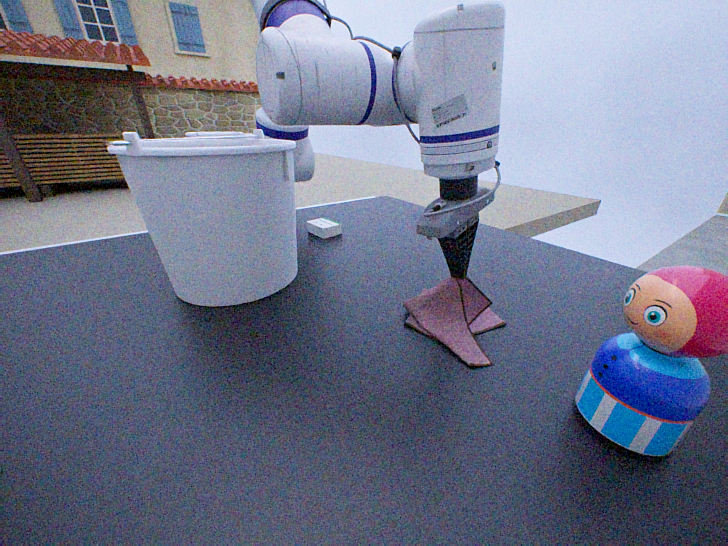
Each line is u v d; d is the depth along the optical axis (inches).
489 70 12.29
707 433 13.02
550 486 11.10
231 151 17.25
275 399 14.60
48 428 13.19
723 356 17.37
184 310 21.59
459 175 14.37
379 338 18.79
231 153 17.28
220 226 19.07
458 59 12.01
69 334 19.11
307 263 28.95
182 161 16.80
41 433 12.98
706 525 10.03
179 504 10.56
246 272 21.31
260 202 19.88
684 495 10.84
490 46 11.91
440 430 13.13
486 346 18.12
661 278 10.44
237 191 18.59
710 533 9.83
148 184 17.59
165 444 12.54
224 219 18.96
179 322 20.28
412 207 48.71
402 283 25.32
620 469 11.65
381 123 17.16
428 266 28.38
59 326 19.86
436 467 11.71
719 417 13.74
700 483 11.20
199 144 25.91
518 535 9.77
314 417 13.71
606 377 12.06
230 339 18.68
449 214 14.91
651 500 10.69
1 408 14.12
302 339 18.69
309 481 11.25
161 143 23.76
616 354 11.91
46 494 10.84
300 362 16.88
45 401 14.48
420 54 12.87
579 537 9.73
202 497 10.76
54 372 16.18
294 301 22.72
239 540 9.65
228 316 20.93
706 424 13.41
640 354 11.35
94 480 11.27
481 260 29.65
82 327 19.77
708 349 9.57
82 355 17.37
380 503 10.60
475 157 13.83
